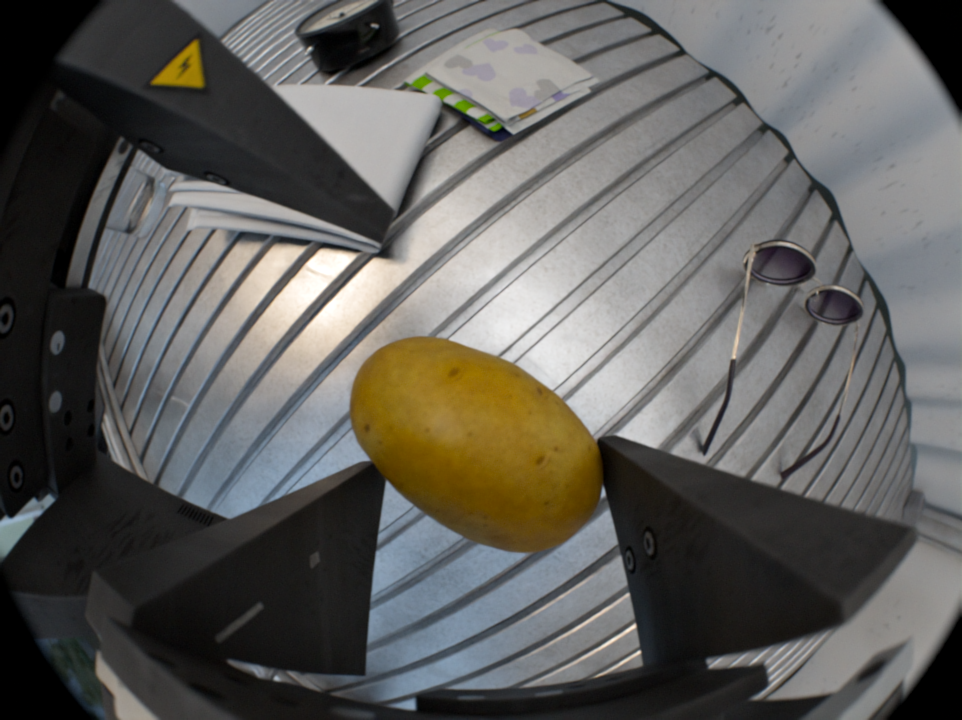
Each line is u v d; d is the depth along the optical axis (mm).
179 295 228
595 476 90
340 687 227
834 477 190
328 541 68
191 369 226
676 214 214
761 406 202
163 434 229
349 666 56
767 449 206
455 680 218
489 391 83
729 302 211
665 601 50
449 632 211
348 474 91
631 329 216
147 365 231
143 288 233
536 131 209
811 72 100
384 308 224
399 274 214
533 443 81
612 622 203
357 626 67
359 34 177
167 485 230
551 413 88
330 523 71
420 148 197
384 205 65
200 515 64
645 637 58
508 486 79
